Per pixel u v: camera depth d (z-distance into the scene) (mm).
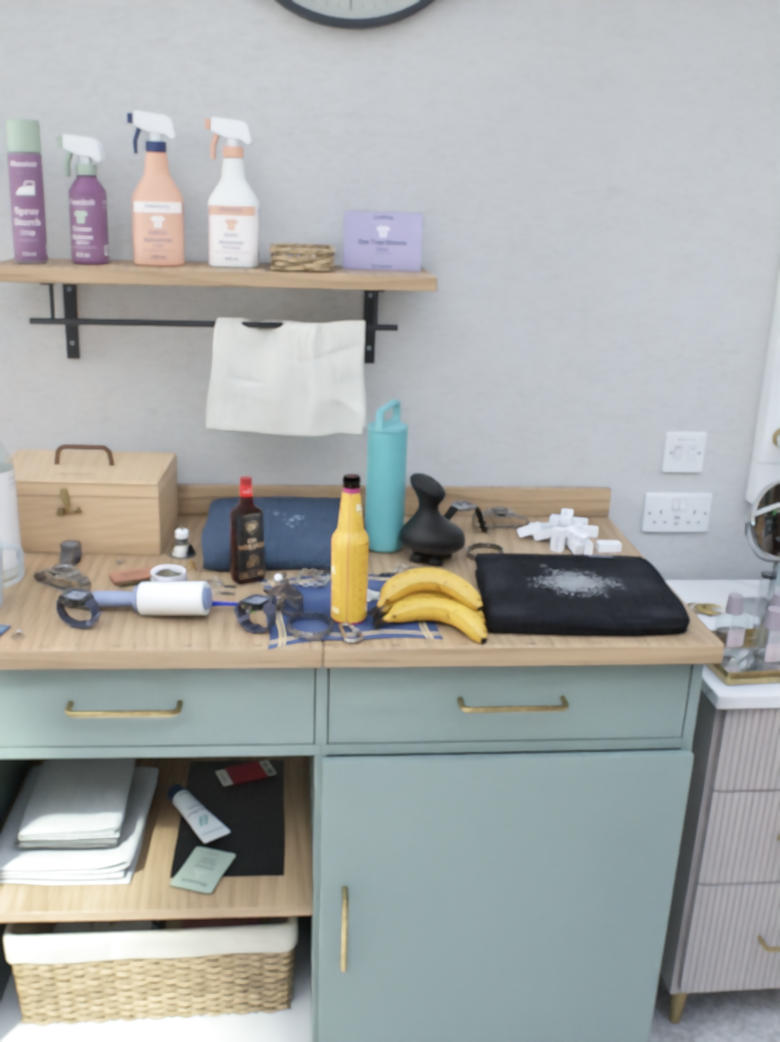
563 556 1767
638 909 1695
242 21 1773
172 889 1699
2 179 1821
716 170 1925
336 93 1825
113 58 1774
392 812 1591
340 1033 1726
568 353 2014
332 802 1576
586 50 1837
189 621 1540
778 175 1938
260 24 1777
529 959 1709
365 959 1679
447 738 1580
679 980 1889
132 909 1648
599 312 1993
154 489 1760
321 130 1843
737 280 1996
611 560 1756
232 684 1519
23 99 1782
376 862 1619
